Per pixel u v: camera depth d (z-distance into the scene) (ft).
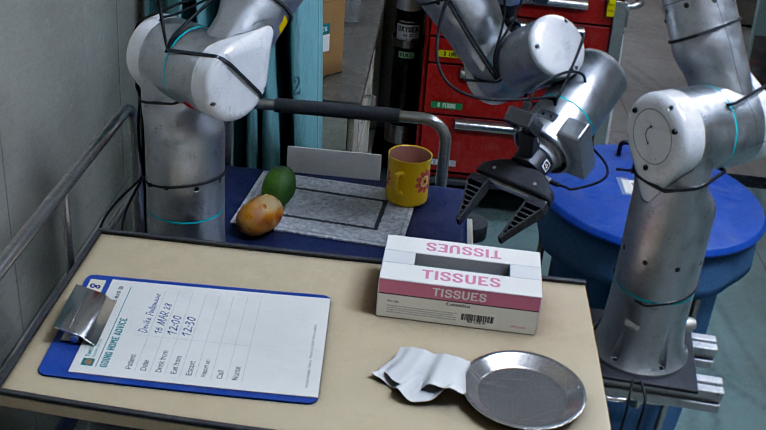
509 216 11.636
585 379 3.713
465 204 4.543
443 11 4.755
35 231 4.216
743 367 8.850
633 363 4.413
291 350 3.882
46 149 5.601
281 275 4.414
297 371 3.759
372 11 9.630
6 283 5.209
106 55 6.491
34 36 5.233
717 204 5.743
